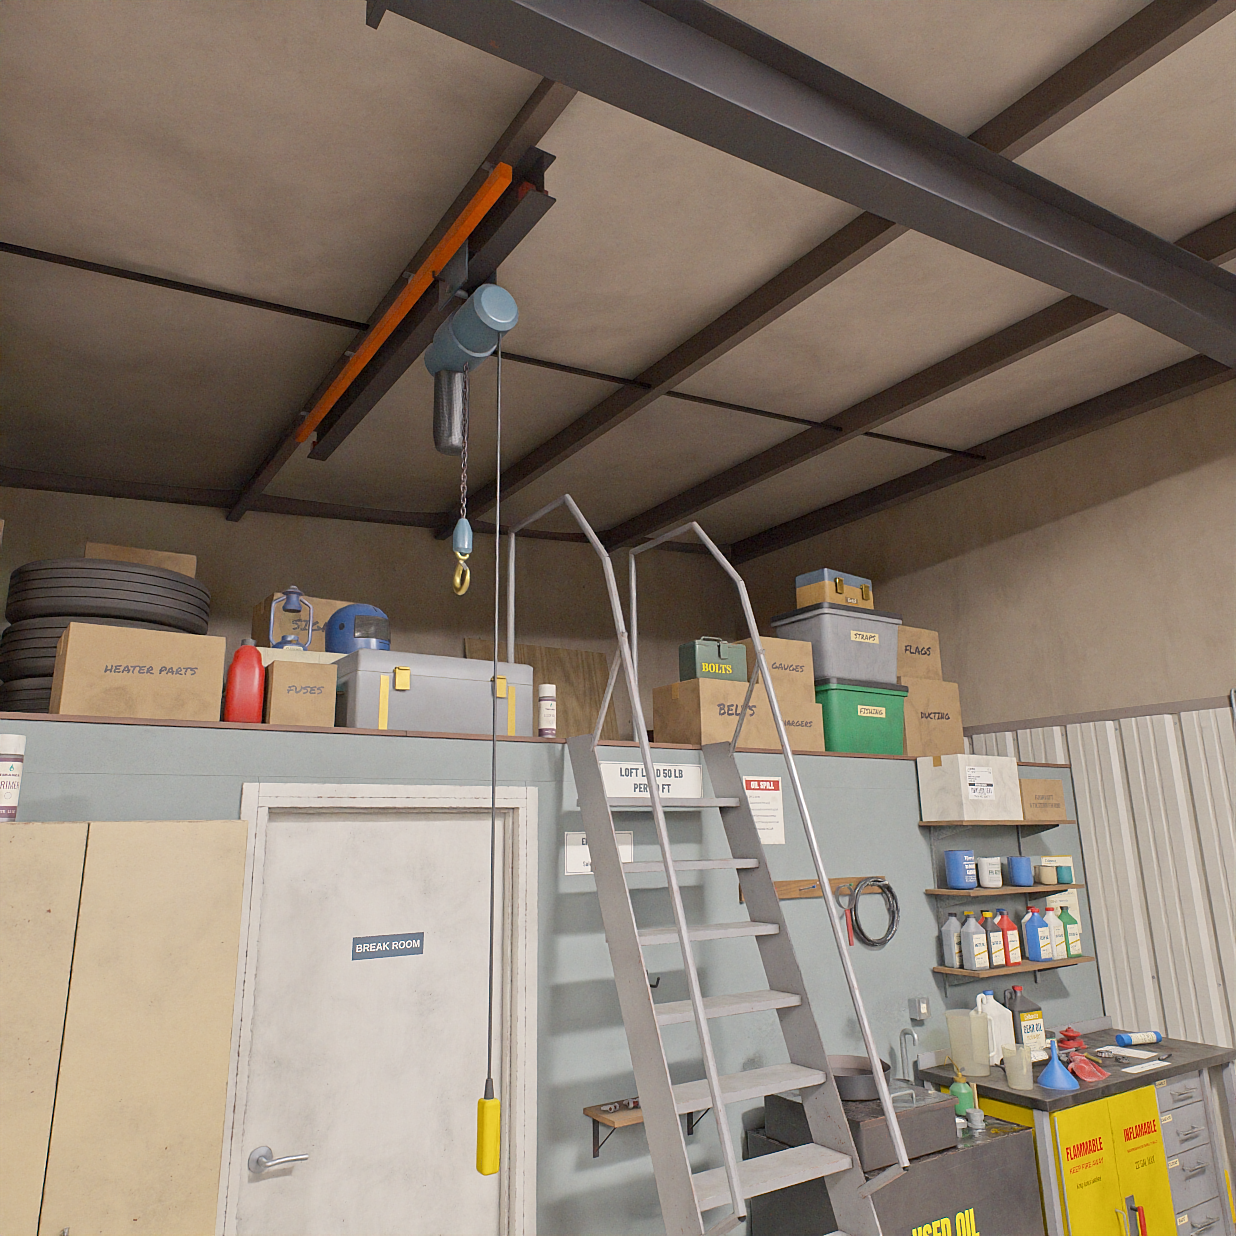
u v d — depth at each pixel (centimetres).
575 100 288.8
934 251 384.6
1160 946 475.4
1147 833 486.4
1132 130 319.3
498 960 322.1
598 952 336.2
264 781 284.6
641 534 711.6
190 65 261.0
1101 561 553.8
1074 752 523.3
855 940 407.4
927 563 658.8
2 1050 198.7
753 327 403.3
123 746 265.6
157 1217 207.8
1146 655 527.5
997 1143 340.0
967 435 600.7
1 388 437.3
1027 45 281.8
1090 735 516.9
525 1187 303.1
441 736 318.2
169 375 428.6
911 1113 323.0
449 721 327.5
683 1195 262.6
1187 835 471.6
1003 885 459.6
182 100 272.5
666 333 432.6
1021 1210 339.8
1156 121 315.7
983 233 299.6
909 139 288.5
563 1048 321.3
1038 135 296.7
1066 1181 356.6
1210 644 501.2
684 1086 291.7
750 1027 366.8
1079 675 558.3
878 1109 322.7
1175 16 267.6
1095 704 549.6
